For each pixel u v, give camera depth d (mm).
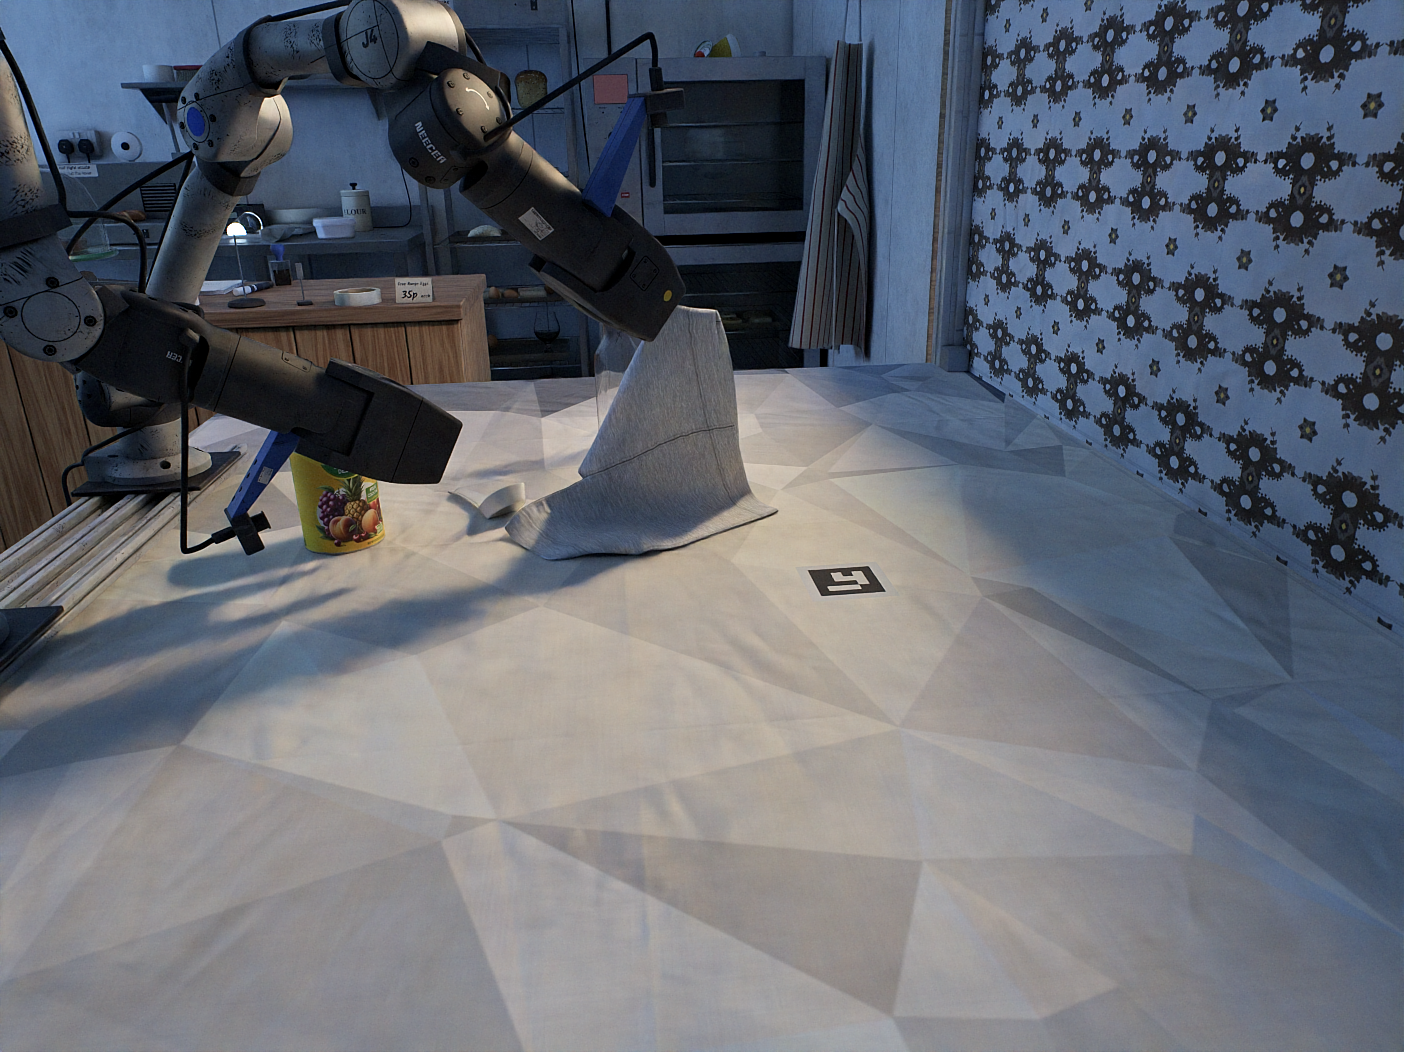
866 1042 435
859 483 1135
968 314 1647
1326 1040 431
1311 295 845
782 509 1061
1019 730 660
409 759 643
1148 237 1092
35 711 707
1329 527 840
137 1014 457
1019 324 1446
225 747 660
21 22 3749
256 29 834
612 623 818
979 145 1558
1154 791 596
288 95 3927
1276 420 899
